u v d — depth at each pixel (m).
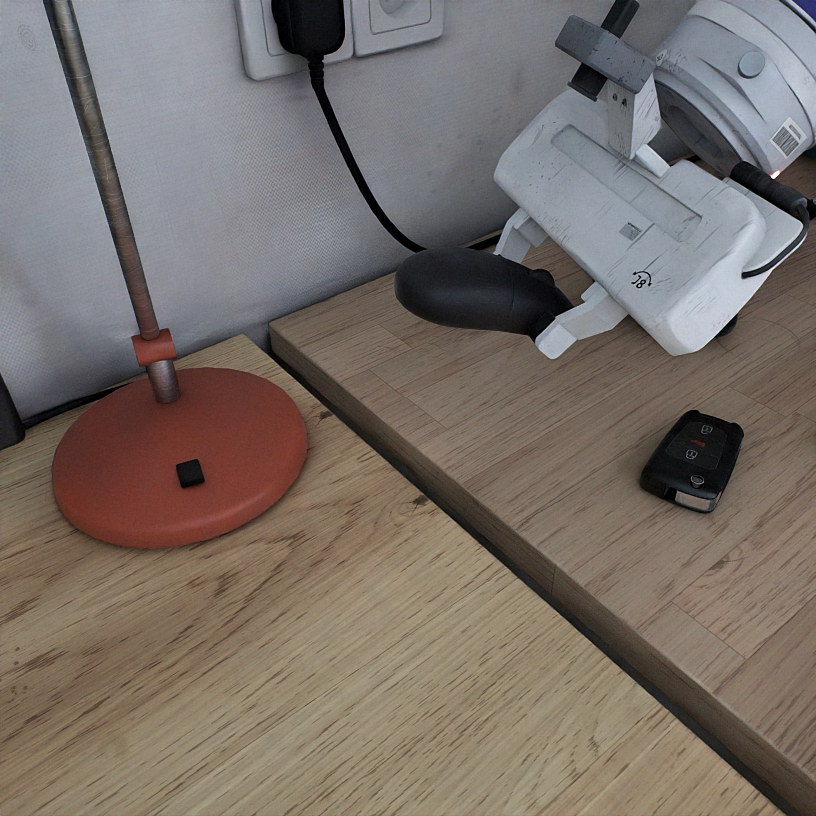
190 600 0.383
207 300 0.558
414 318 0.582
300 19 0.462
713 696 0.337
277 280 0.588
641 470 0.447
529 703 0.335
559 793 0.305
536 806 0.301
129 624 0.373
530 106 0.664
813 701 0.333
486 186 0.678
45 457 0.469
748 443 0.463
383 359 0.541
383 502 0.432
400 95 0.575
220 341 0.583
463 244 0.697
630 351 0.541
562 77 0.671
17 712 0.338
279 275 0.587
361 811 0.302
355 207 0.600
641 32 0.705
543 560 0.404
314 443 0.473
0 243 0.451
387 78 0.560
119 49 0.439
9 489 0.448
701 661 0.349
